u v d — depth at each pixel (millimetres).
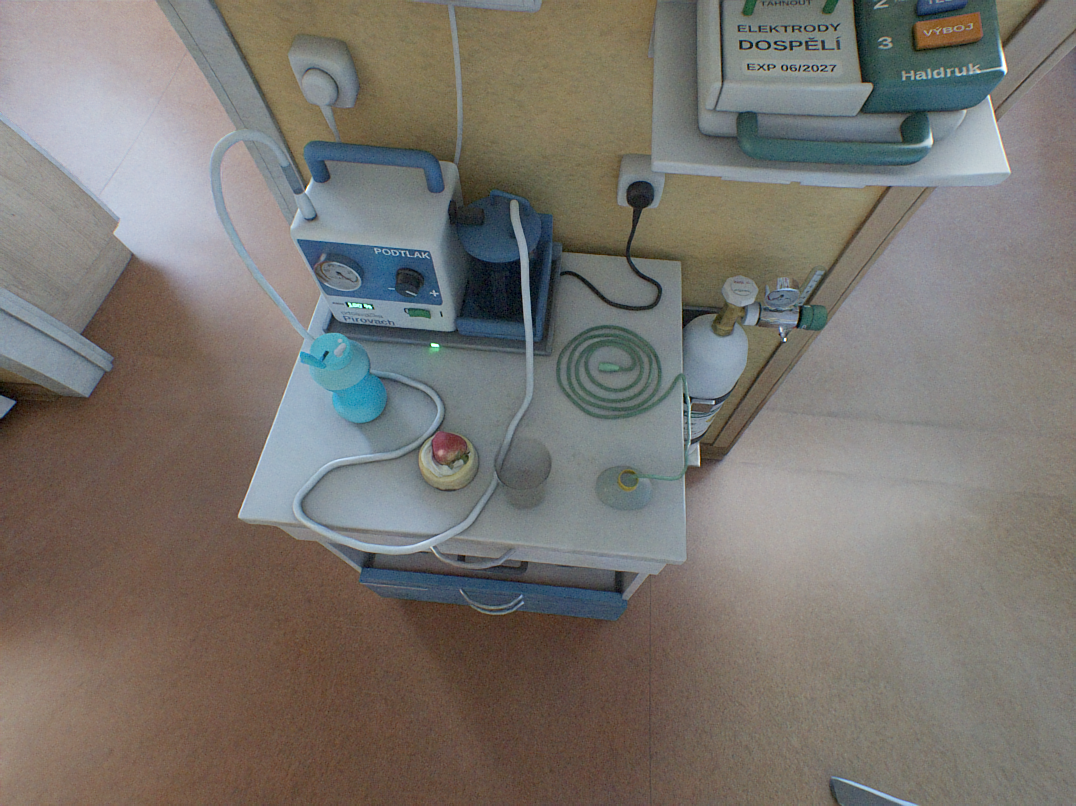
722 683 1453
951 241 2168
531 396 834
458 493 788
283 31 756
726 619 1524
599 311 940
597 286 965
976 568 1605
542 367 887
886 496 1694
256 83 816
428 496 785
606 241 1016
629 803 1340
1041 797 1404
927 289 2062
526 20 706
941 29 522
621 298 953
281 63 791
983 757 1420
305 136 886
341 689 1437
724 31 554
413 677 1450
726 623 1520
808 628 1518
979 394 1861
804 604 1546
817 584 1571
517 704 1424
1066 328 1981
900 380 1882
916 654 1500
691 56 620
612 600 1188
